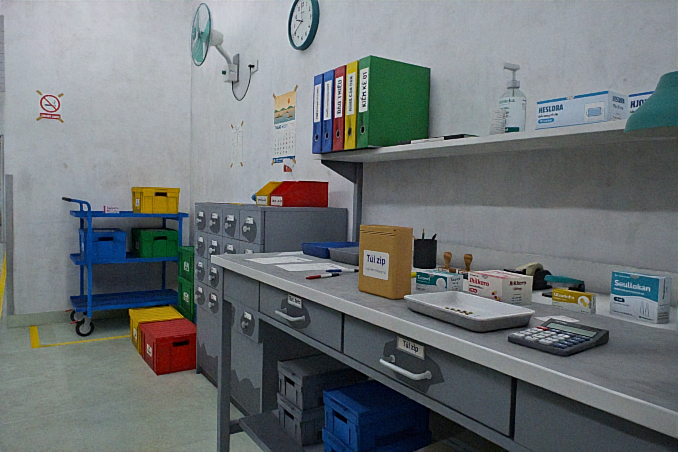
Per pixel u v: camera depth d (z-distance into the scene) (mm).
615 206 1334
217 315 2634
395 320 1000
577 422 708
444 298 1126
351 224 2388
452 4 1828
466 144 1434
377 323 1050
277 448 1755
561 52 1464
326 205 2420
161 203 4000
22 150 3890
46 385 2775
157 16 4370
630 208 1302
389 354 1065
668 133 772
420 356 982
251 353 2304
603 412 676
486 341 848
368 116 1759
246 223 2293
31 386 2755
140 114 4342
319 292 1252
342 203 2453
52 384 2791
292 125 2890
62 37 3991
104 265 4258
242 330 2342
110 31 4176
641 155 1278
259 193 2568
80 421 2353
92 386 2778
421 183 1973
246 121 3470
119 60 4226
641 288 1031
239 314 2372
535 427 765
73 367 3068
